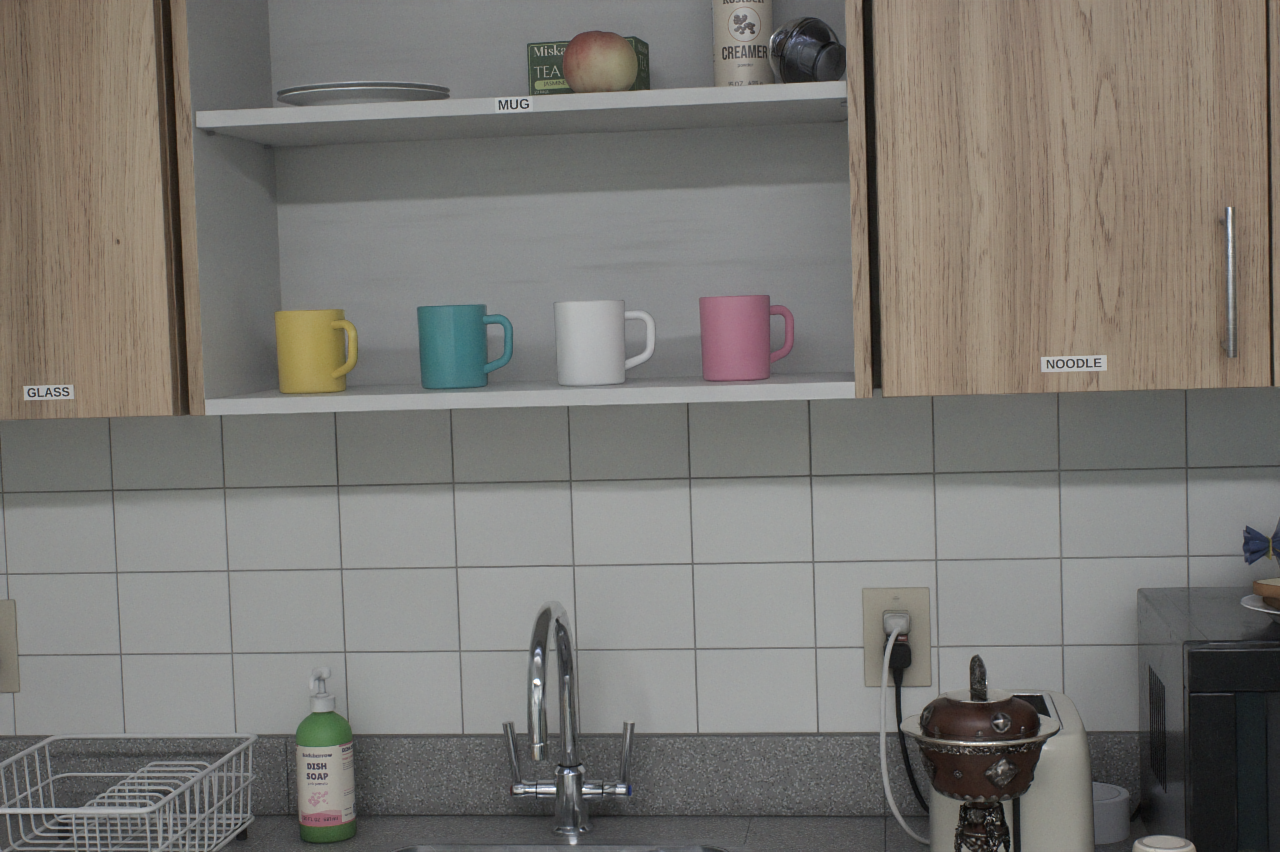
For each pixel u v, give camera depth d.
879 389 2.329
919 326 2.007
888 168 2.001
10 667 2.490
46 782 2.360
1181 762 1.915
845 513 2.344
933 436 2.326
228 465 2.440
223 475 2.443
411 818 2.416
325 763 2.306
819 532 2.349
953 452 2.322
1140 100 1.964
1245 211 1.958
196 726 2.468
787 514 2.353
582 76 2.098
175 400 2.126
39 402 2.136
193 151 2.117
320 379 2.192
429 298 2.386
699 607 2.374
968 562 2.329
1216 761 1.859
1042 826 1.924
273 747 2.446
